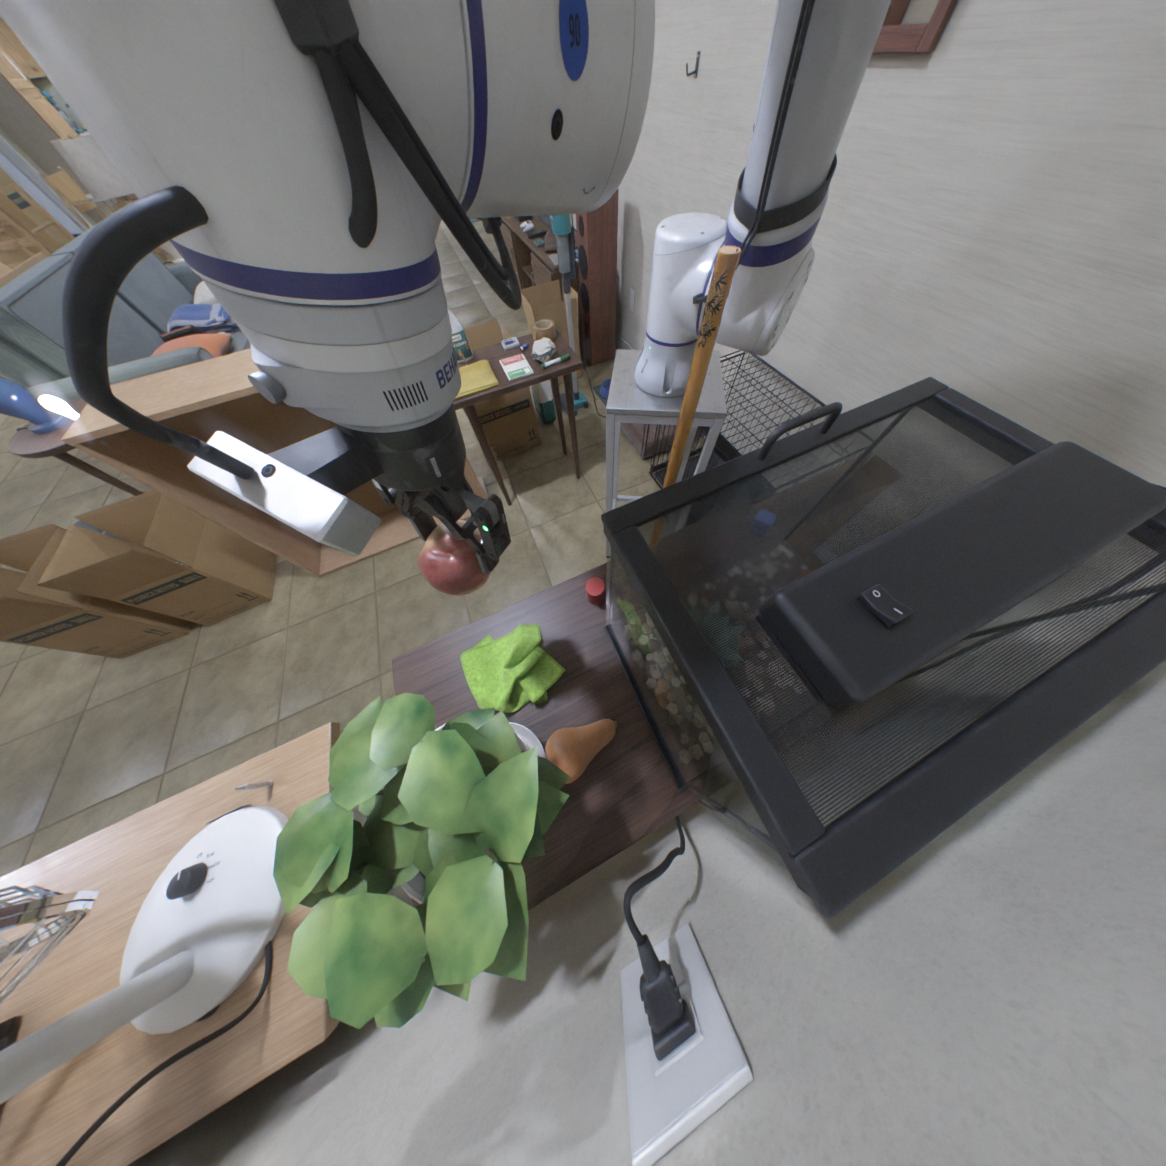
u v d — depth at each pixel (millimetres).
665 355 715
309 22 70
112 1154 268
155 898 332
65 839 1037
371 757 211
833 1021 140
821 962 166
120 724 1212
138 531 1234
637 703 457
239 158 79
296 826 212
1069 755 207
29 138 4283
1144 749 184
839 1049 130
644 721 445
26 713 1256
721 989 180
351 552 149
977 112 637
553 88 121
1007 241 659
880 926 168
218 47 68
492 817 197
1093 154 548
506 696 441
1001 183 641
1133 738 195
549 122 128
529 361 1188
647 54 144
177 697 1252
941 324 790
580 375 2214
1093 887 137
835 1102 117
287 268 97
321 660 1293
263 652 1326
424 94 96
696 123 1194
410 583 1453
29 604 1012
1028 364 690
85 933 339
